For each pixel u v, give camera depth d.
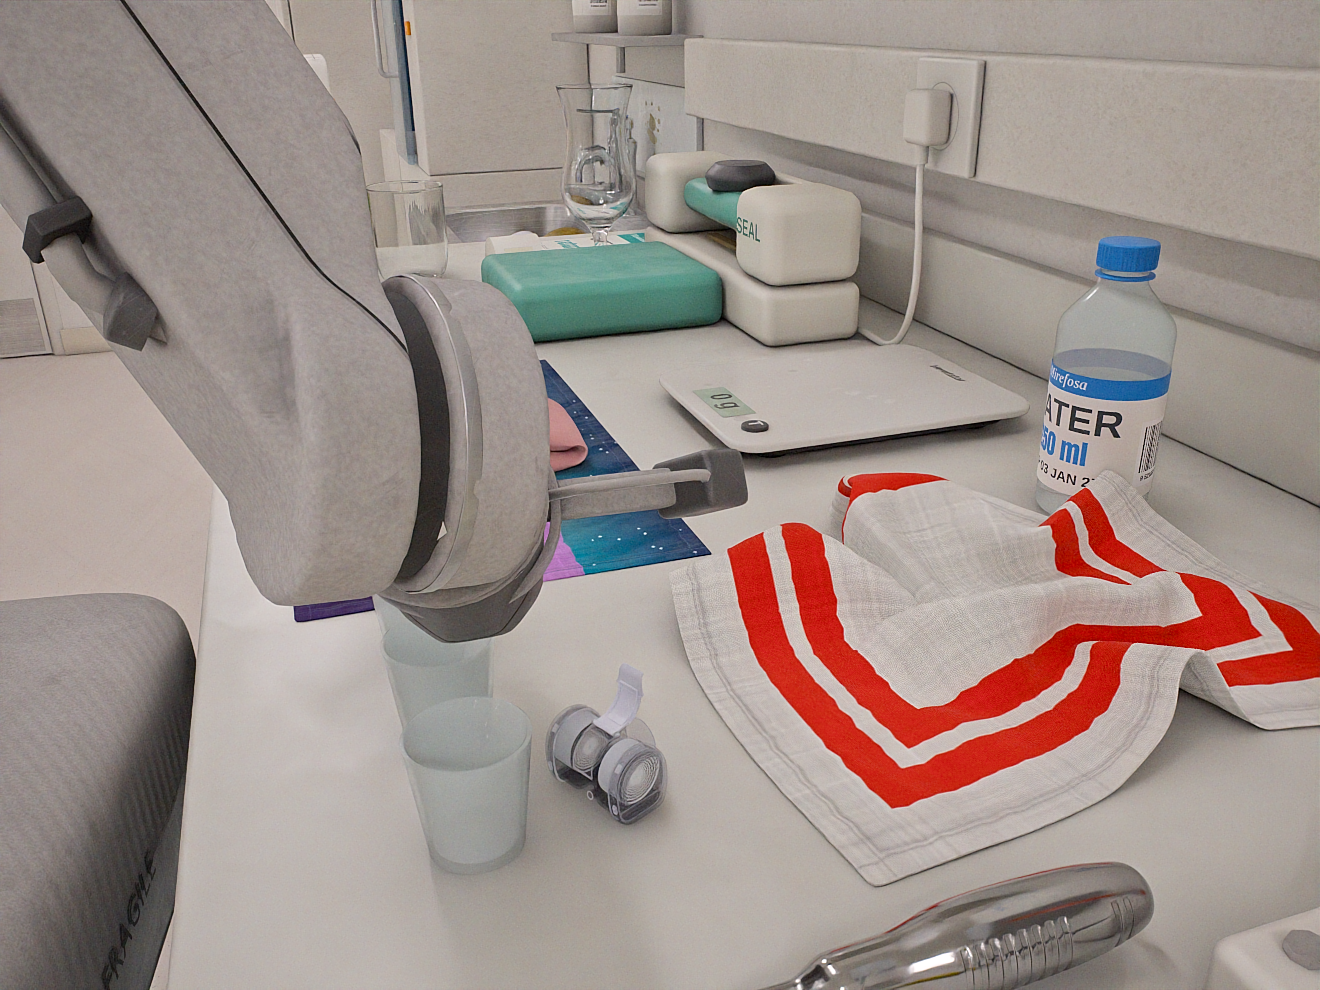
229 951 0.344
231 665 0.495
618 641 0.509
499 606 0.326
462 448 0.192
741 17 1.330
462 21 1.883
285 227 0.192
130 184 0.179
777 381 0.800
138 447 3.284
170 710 0.509
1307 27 0.615
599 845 0.385
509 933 0.349
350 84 2.774
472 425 0.192
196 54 0.190
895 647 0.474
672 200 1.130
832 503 0.606
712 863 0.376
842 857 0.378
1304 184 0.574
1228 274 0.692
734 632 0.500
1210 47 0.680
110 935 0.414
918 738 0.433
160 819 0.482
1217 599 0.501
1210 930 0.346
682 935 0.347
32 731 0.429
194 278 0.181
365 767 0.427
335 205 0.198
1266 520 0.616
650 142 1.680
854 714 0.451
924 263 0.986
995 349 0.903
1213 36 0.677
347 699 0.469
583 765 0.410
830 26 1.127
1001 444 0.729
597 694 0.470
